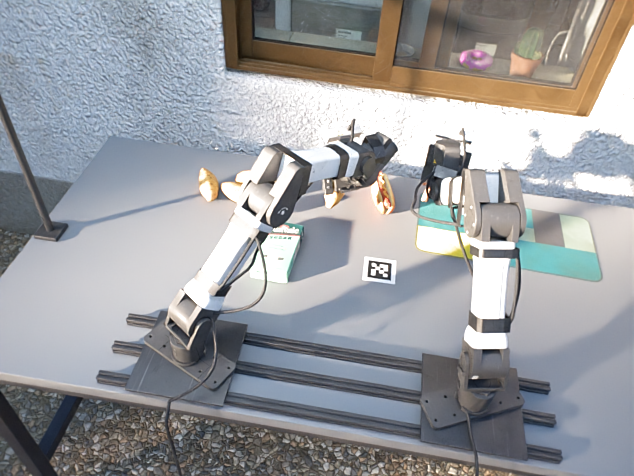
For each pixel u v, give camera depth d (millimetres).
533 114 1628
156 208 1469
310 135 1791
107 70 1762
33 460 1450
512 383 1102
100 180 1539
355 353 1155
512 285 1340
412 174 1824
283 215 1012
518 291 1014
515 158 1711
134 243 1372
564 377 1162
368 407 1087
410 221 1487
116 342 1139
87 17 1647
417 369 1139
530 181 1759
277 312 1242
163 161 1617
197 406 1070
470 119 1648
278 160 1013
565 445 1054
